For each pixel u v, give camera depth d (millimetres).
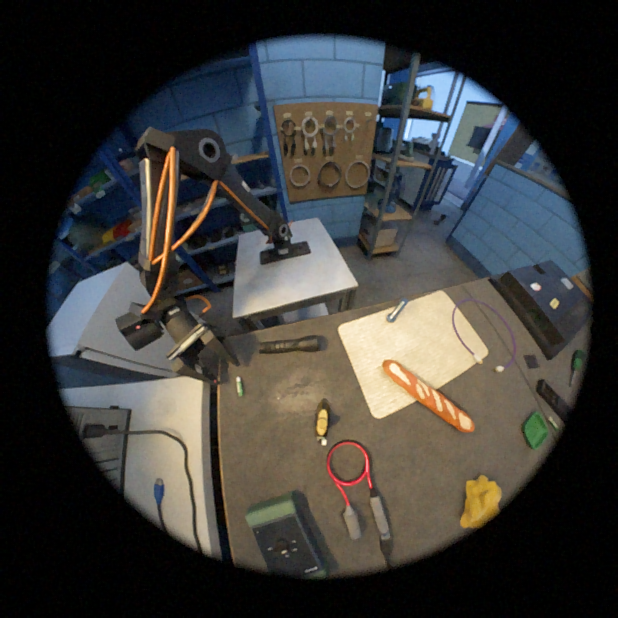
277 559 121
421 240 1849
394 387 293
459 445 218
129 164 571
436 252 1712
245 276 491
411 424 254
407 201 2329
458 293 417
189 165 166
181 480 187
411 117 824
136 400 262
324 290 442
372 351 338
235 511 178
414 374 303
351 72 533
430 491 183
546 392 225
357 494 196
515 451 186
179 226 1093
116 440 190
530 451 177
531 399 233
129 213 805
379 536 152
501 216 1053
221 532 387
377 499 178
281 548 126
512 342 317
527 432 197
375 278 1499
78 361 397
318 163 985
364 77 558
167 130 563
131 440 213
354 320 386
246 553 137
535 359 280
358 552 139
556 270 383
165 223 184
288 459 233
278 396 298
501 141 1364
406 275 1510
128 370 578
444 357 316
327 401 287
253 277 486
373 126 805
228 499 189
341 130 813
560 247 662
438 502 170
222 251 1443
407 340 346
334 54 450
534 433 192
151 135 108
